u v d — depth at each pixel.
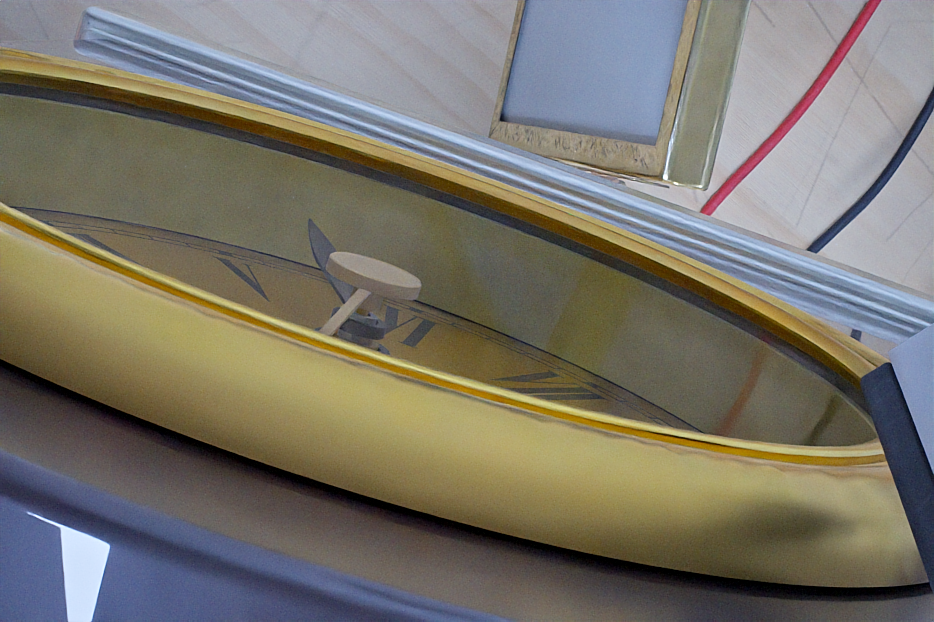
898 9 0.535
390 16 0.494
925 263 0.550
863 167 0.539
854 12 0.531
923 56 0.540
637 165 0.396
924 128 0.543
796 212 0.535
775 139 0.527
